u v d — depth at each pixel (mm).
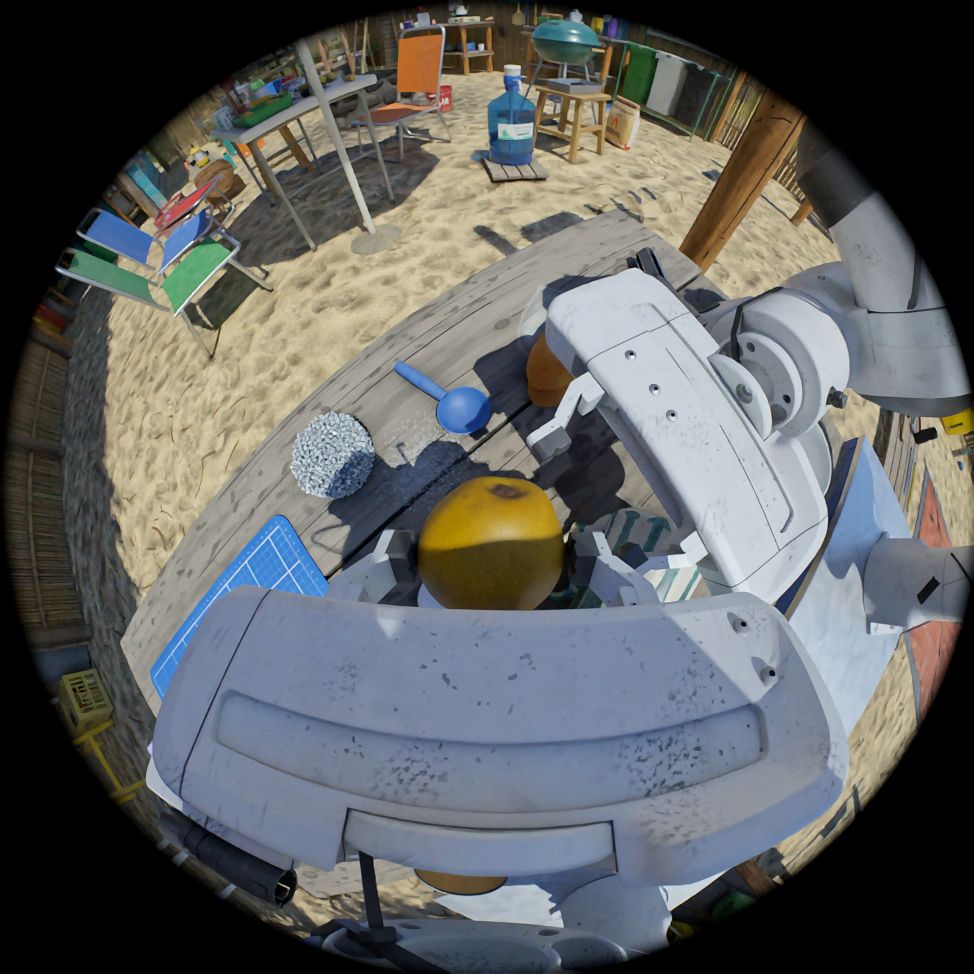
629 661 68
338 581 101
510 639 76
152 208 1495
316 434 293
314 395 335
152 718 759
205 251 852
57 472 995
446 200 1187
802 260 1149
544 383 302
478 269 1075
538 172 1167
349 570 107
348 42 2006
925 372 53
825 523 104
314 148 1487
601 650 71
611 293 139
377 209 1199
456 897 207
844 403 95
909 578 186
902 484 782
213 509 315
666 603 83
